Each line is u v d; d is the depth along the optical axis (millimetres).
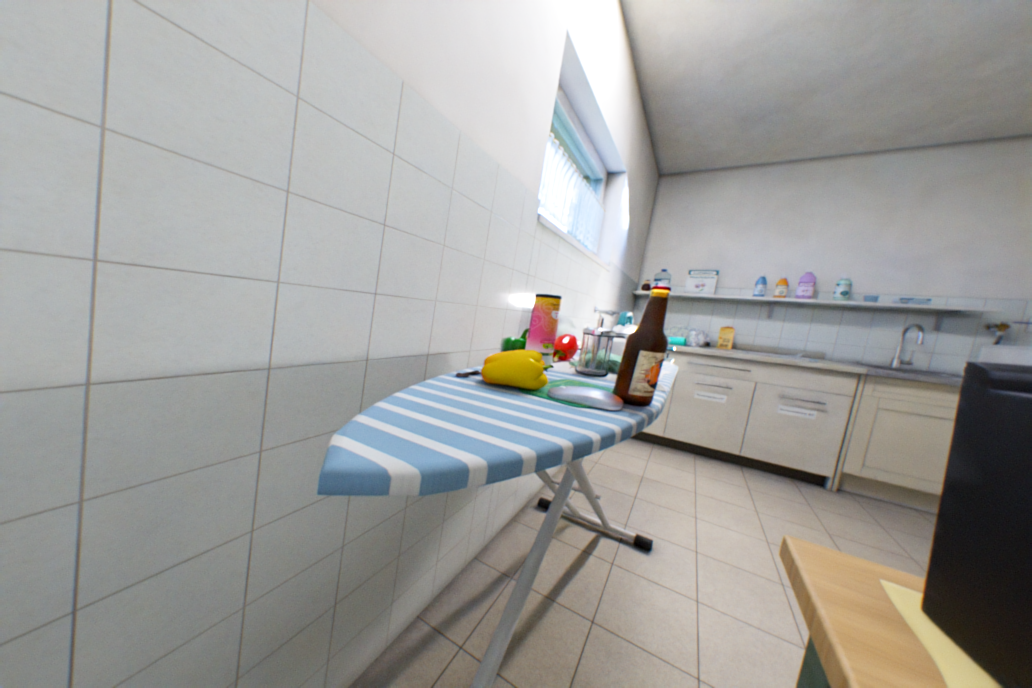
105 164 293
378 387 602
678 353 2157
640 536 1204
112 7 281
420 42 556
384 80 504
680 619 912
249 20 358
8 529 283
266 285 418
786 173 2374
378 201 533
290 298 445
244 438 428
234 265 386
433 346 711
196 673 430
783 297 2249
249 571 464
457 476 257
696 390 2106
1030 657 173
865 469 1744
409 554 771
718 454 2097
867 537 1397
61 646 322
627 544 1202
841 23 1315
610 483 1648
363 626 682
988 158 1927
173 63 316
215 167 356
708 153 2363
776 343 2390
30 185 263
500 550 1109
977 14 1230
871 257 2160
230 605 450
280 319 439
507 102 793
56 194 274
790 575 278
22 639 301
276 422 459
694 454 2147
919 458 1656
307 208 443
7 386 270
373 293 557
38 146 263
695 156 2420
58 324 286
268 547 481
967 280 1962
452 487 256
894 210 2110
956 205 1985
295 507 506
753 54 1499
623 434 397
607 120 1428
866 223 2172
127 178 305
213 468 404
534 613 887
